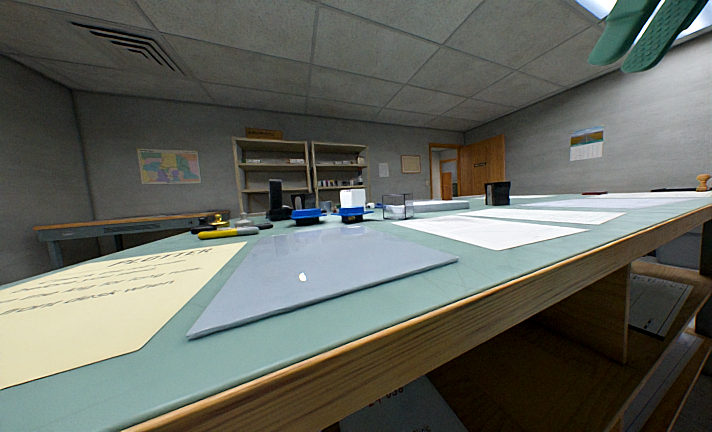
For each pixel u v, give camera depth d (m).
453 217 0.497
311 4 1.273
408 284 0.147
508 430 0.335
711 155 1.779
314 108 2.726
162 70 1.760
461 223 0.399
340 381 0.089
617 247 0.221
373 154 3.392
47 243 1.525
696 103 1.823
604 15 1.492
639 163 2.151
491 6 1.367
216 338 0.101
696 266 1.761
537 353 0.481
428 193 3.935
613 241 0.226
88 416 0.066
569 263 0.175
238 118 2.565
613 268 0.219
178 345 0.098
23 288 0.189
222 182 2.527
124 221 1.672
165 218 1.780
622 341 0.438
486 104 2.950
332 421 0.088
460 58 1.885
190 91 2.141
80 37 1.399
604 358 0.459
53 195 1.745
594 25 1.586
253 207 2.684
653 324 0.555
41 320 0.128
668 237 0.307
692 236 1.755
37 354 0.097
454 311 0.117
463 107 3.004
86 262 0.277
